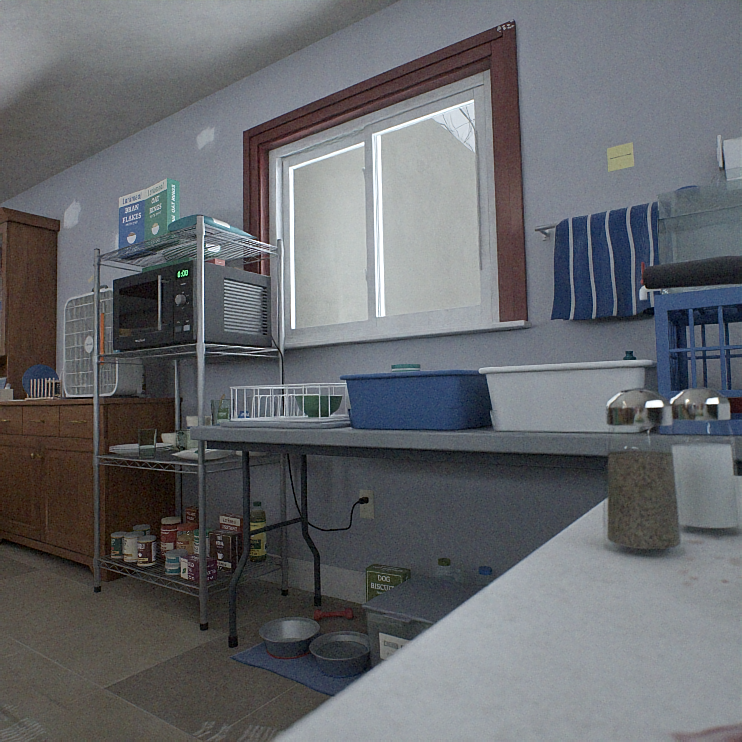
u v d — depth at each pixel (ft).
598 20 5.777
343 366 7.598
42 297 11.998
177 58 8.345
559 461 3.985
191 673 5.459
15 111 9.686
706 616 0.679
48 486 9.450
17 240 11.616
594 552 0.973
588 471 5.735
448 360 6.692
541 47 6.125
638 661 0.571
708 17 5.190
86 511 8.686
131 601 7.489
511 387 4.186
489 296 6.633
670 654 0.583
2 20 7.328
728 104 5.087
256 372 8.560
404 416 4.748
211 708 4.821
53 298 12.193
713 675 0.535
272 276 8.671
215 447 6.112
